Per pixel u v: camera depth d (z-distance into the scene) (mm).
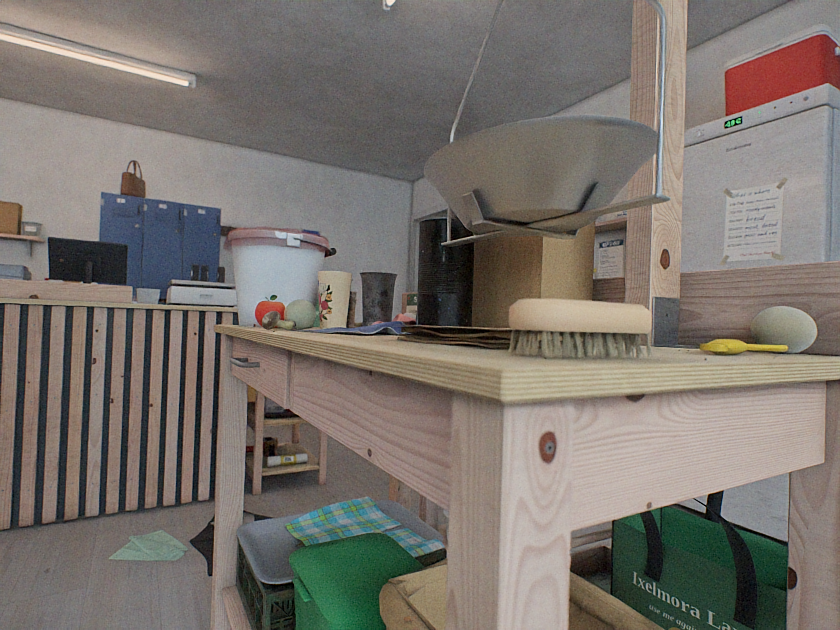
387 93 3568
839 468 520
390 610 581
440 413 371
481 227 608
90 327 1919
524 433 279
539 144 470
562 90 3434
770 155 1908
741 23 2624
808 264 577
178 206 4118
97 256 1986
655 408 377
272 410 2424
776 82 2099
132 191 3986
